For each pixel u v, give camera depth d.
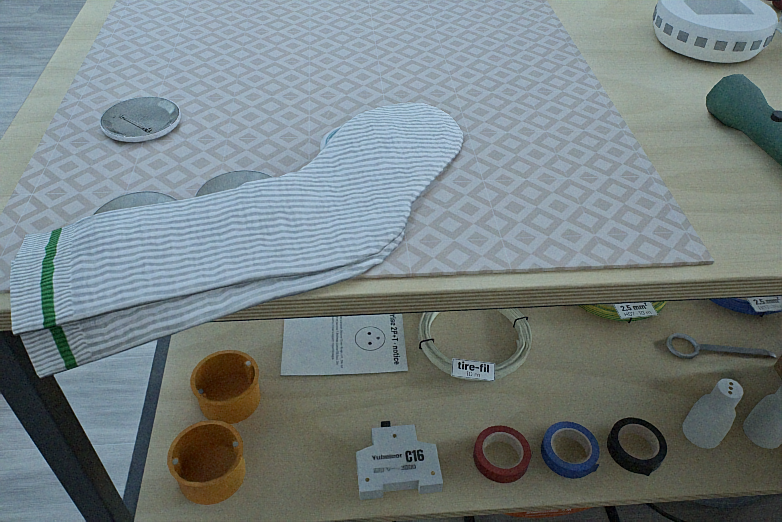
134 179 0.436
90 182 0.432
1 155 0.457
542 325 0.820
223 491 0.632
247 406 0.701
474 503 0.648
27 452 1.143
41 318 0.345
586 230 0.411
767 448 0.702
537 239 0.403
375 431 0.684
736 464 0.687
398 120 0.473
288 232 0.385
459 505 0.646
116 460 1.137
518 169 0.456
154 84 0.528
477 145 0.477
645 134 0.500
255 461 0.674
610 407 0.734
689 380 0.764
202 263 0.366
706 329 0.822
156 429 0.698
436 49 0.587
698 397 0.747
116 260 0.361
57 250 0.368
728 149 0.488
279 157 0.459
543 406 0.733
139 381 1.257
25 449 1.147
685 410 0.734
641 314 0.813
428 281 0.379
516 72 0.560
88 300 0.350
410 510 0.641
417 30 0.614
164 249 0.368
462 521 1.075
